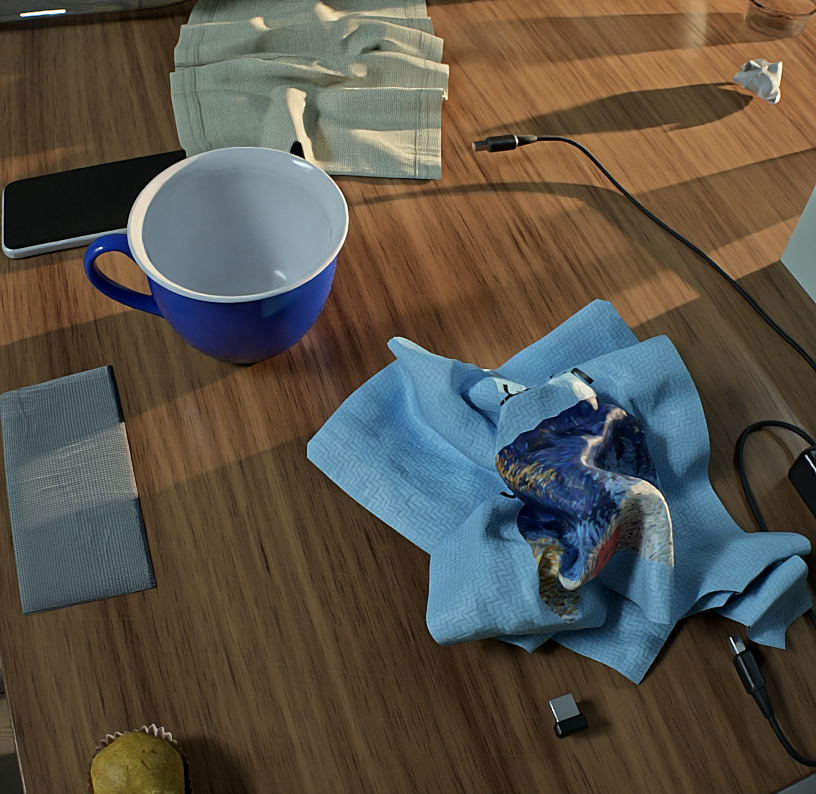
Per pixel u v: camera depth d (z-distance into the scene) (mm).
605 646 466
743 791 428
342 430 519
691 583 464
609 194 671
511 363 561
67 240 601
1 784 1072
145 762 383
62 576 471
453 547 477
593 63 769
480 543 454
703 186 685
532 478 451
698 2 852
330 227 527
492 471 524
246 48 723
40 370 549
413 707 448
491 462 505
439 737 440
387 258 618
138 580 475
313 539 498
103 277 531
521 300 605
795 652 473
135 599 470
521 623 429
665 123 727
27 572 471
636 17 821
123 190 629
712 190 683
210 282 583
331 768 427
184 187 538
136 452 521
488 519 470
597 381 517
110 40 751
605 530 431
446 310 595
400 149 677
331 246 504
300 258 578
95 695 438
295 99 681
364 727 440
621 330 532
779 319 612
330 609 475
